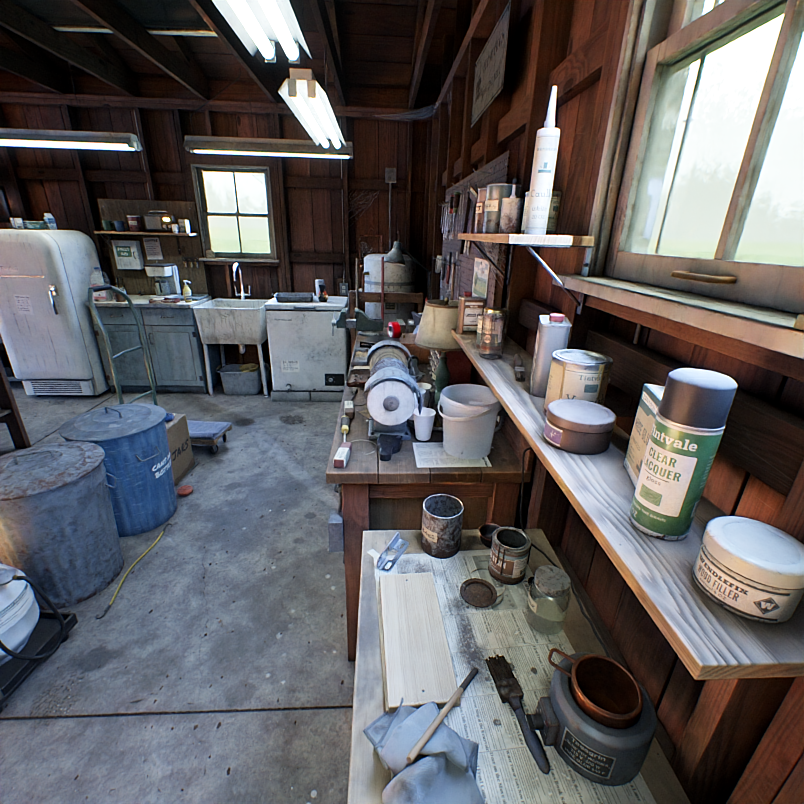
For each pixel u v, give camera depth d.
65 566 1.791
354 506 1.380
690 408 0.455
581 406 0.756
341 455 1.316
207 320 3.898
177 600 1.906
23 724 1.419
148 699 1.505
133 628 1.768
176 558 2.147
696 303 0.600
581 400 0.781
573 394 0.799
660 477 0.494
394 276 3.878
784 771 0.497
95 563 1.892
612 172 0.903
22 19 2.534
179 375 4.158
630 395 0.883
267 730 1.422
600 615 1.087
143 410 2.314
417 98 3.882
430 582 0.968
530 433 0.783
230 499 2.626
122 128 3.874
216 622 1.805
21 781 1.275
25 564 1.728
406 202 4.163
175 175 3.998
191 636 1.741
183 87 3.764
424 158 4.088
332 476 1.286
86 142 3.036
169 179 4.008
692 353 0.773
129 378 4.144
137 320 2.612
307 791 1.270
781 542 0.419
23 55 3.488
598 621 1.065
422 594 0.935
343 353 3.989
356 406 1.772
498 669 0.782
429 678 0.758
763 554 0.402
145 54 2.788
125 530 2.272
